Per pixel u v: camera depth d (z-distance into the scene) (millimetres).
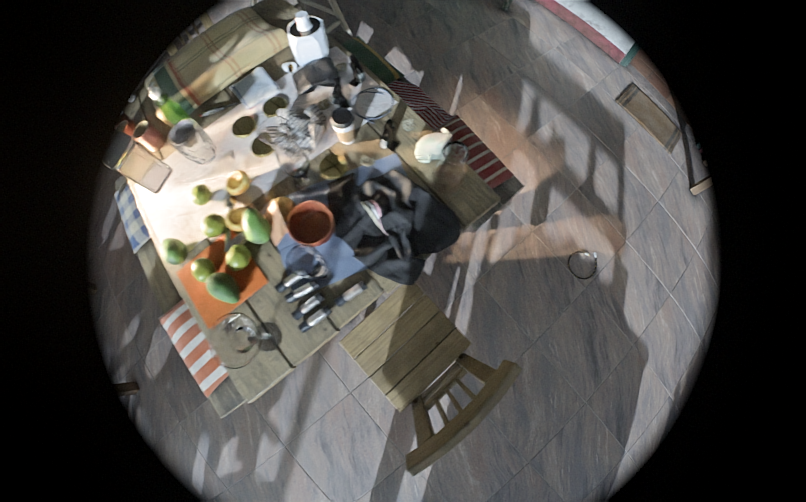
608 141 1743
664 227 1611
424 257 753
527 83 1835
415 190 771
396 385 977
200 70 849
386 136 836
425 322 1027
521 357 1430
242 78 889
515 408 1372
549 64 1887
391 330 1019
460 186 802
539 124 1756
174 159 814
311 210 750
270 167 808
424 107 1199
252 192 789
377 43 1898
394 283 736
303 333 705
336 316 716
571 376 1408
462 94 1797
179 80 845
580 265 1546
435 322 1027
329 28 1702
